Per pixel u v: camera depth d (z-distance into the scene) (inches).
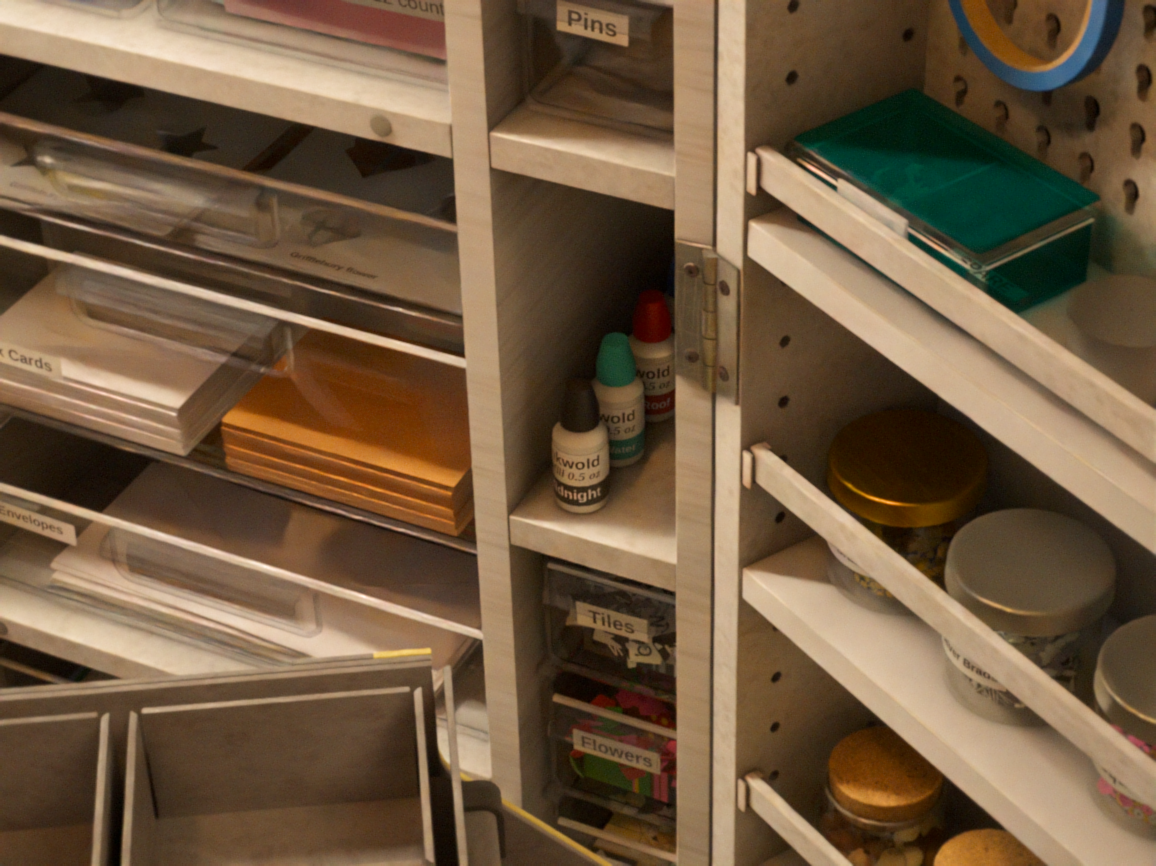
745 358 44.58
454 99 44.87
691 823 52.24
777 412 45.74
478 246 46.46
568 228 49.13
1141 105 39.43
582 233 49.79
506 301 47.39
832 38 42.02
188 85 47.40
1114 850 41.51
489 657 52.29
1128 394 36.62
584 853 41.94
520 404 49.11
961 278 39.02
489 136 45.03
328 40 47.68
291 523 59.98
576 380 48.71
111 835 37.36
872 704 45.08
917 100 43.87
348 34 47.33
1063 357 37.37
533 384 49.44
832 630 45.84
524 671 52.60
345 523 59.94
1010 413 38.71
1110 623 45.80
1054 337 40.08
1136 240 40.64
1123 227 40.79
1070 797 42.46
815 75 42.22
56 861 38.84
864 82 42.94
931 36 43.15
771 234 42.56
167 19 48.48
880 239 40.07
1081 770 42.95
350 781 39.42
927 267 39.32
